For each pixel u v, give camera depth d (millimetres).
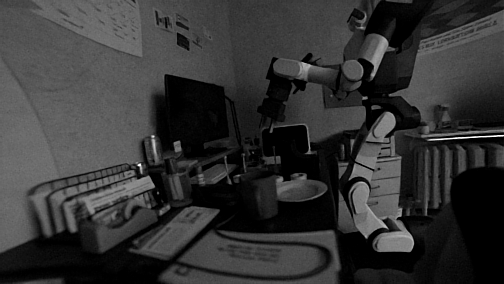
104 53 563
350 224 1282
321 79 651
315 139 1691
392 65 667
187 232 359
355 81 578
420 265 405
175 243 314
